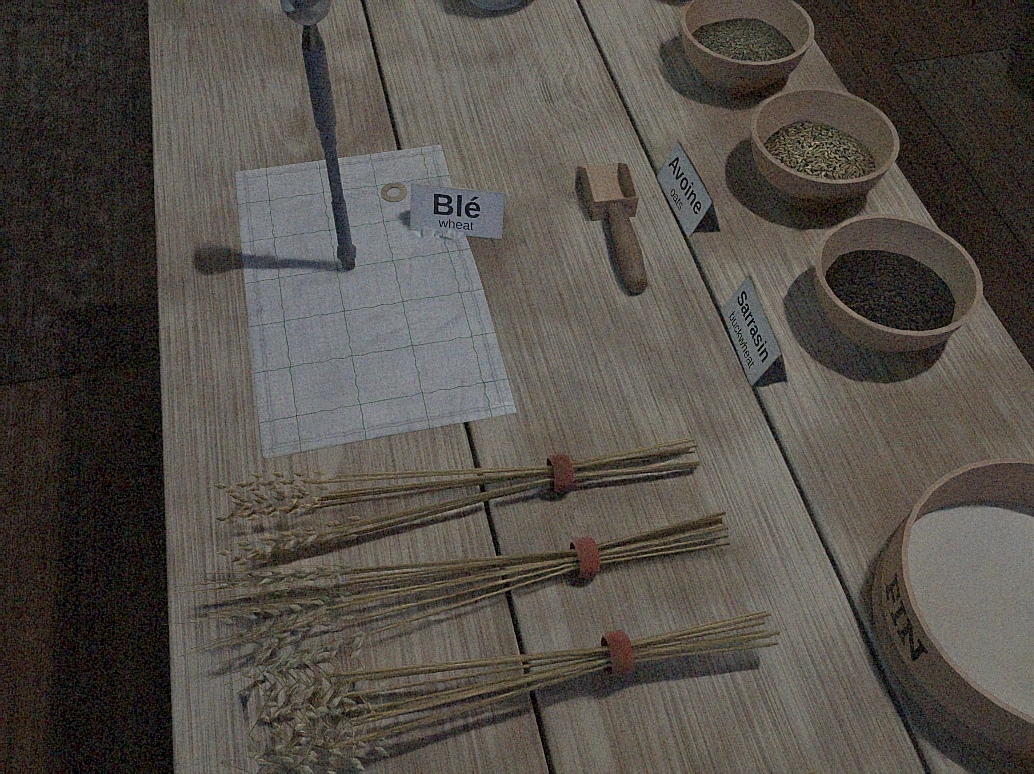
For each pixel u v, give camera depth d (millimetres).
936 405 834
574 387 838
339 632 710
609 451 802
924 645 654
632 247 900
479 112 1042
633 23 1136
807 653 707
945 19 2449
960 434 817
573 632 713
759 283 910
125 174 2083
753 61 1033
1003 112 2247
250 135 1015
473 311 883
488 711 679
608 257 925
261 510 737
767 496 780
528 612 721
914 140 2187
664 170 976
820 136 964
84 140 2142
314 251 922
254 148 1004
